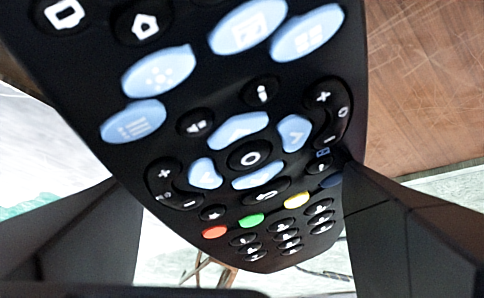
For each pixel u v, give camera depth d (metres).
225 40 0.080
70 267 0.089
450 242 0.077
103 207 0.106
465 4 0.151
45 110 0.156
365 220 0.115
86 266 0.097
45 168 0.195
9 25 0.069
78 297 0.064
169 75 0.082
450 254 0.075
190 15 0.075
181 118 0.094
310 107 0.103
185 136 0.100
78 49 0.075
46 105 0.153
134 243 0.132
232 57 0.084
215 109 0.095
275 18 0.079
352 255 0.126
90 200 0.105
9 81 0.145
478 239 0.077
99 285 0.066
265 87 0.092
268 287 0.468
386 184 0.108
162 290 0.064
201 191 0.120
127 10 0.071
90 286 0.066
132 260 0.130
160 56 0.080
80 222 0.093
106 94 0.084
